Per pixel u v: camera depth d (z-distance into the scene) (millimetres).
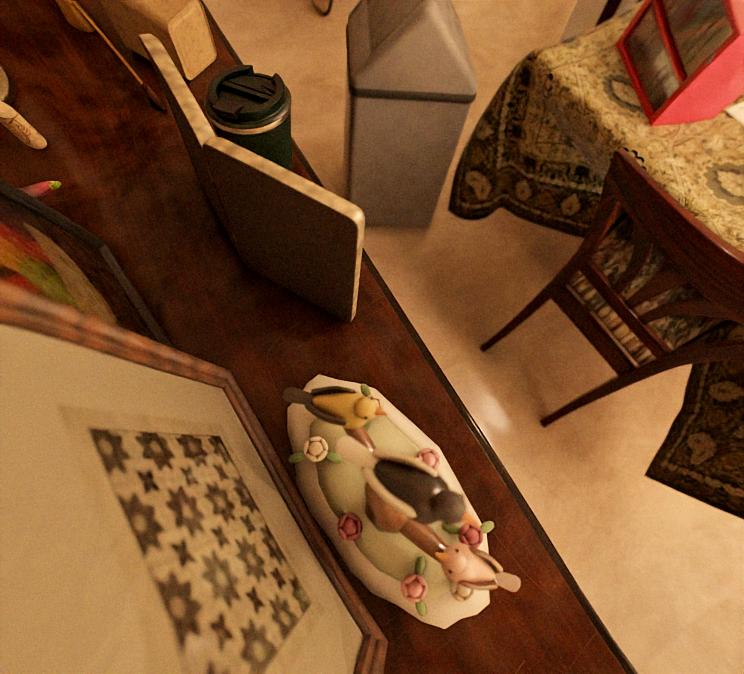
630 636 1208
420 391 444
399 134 1267
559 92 1027
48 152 521
